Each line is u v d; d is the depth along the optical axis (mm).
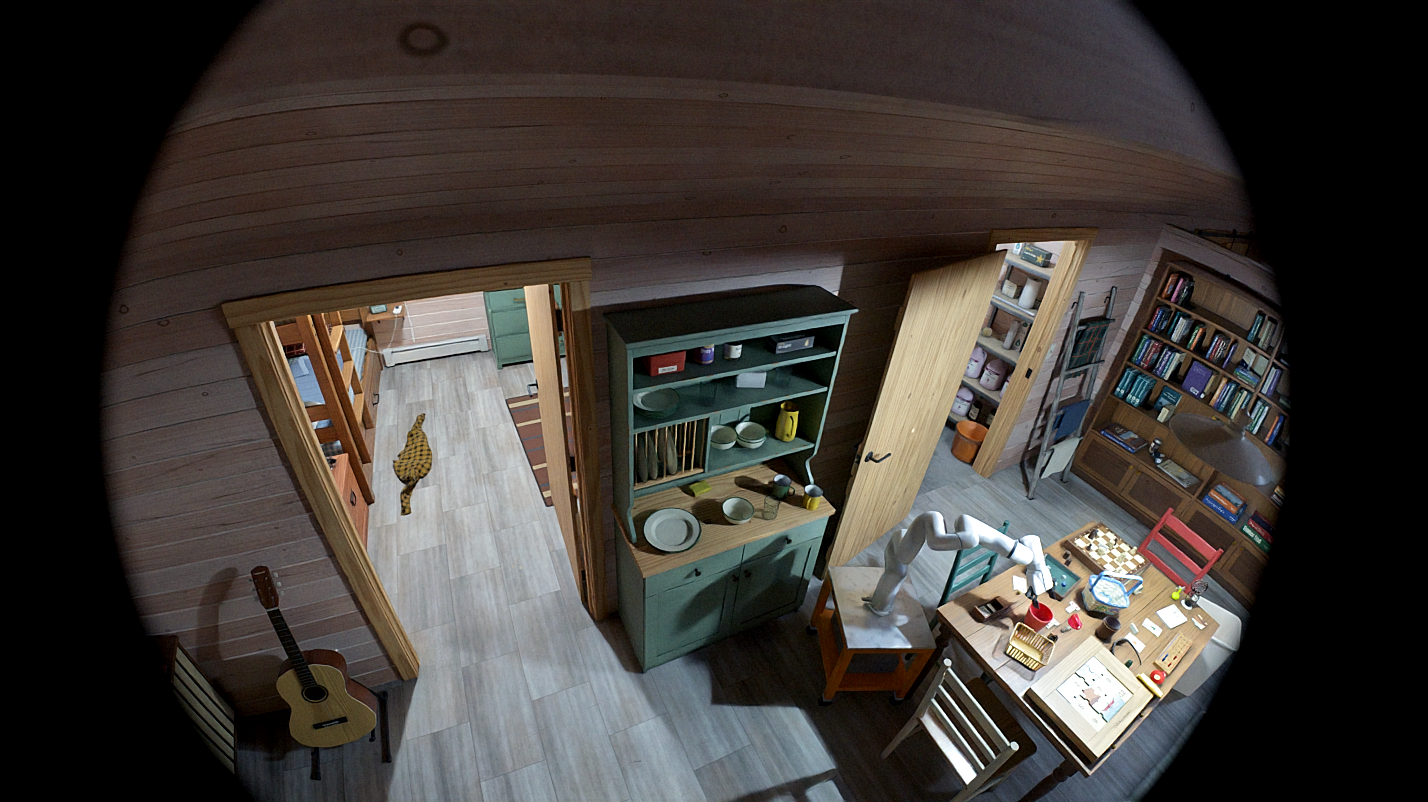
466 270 1610
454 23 202
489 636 2738
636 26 233
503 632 2767
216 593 1788
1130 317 3809
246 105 705
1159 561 2589
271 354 1485
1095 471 4005
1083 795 2089
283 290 1413
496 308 4766
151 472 1461
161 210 936
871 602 2366
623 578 2584
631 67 243
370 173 1095
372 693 2275
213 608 1812
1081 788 2121
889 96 310
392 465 3832
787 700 2546
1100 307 3567
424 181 1213
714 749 2326
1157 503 3565
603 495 2403
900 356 2364
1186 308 3190
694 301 2057
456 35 205
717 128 1221
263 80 181
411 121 914
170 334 1312
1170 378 3411
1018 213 2619
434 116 916
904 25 288
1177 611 2144
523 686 2521
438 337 5138
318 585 1984
